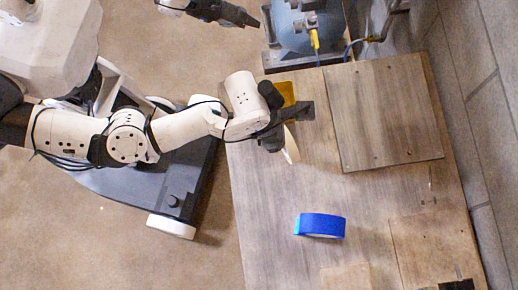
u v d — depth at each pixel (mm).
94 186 2109
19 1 919
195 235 2218
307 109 1152
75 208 2260
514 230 1131
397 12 1574
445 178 1385
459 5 1230
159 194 2081
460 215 1342
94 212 2254
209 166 2159
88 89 1382
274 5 2099
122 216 2246
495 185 1189
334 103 1426
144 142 1033
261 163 1407
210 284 2165
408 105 1419
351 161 1384
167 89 2388
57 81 1070
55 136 1014
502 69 1076
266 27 2452
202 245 2206
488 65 1134
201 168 2094
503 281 1222
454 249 1321
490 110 1157
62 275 2190
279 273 1334
